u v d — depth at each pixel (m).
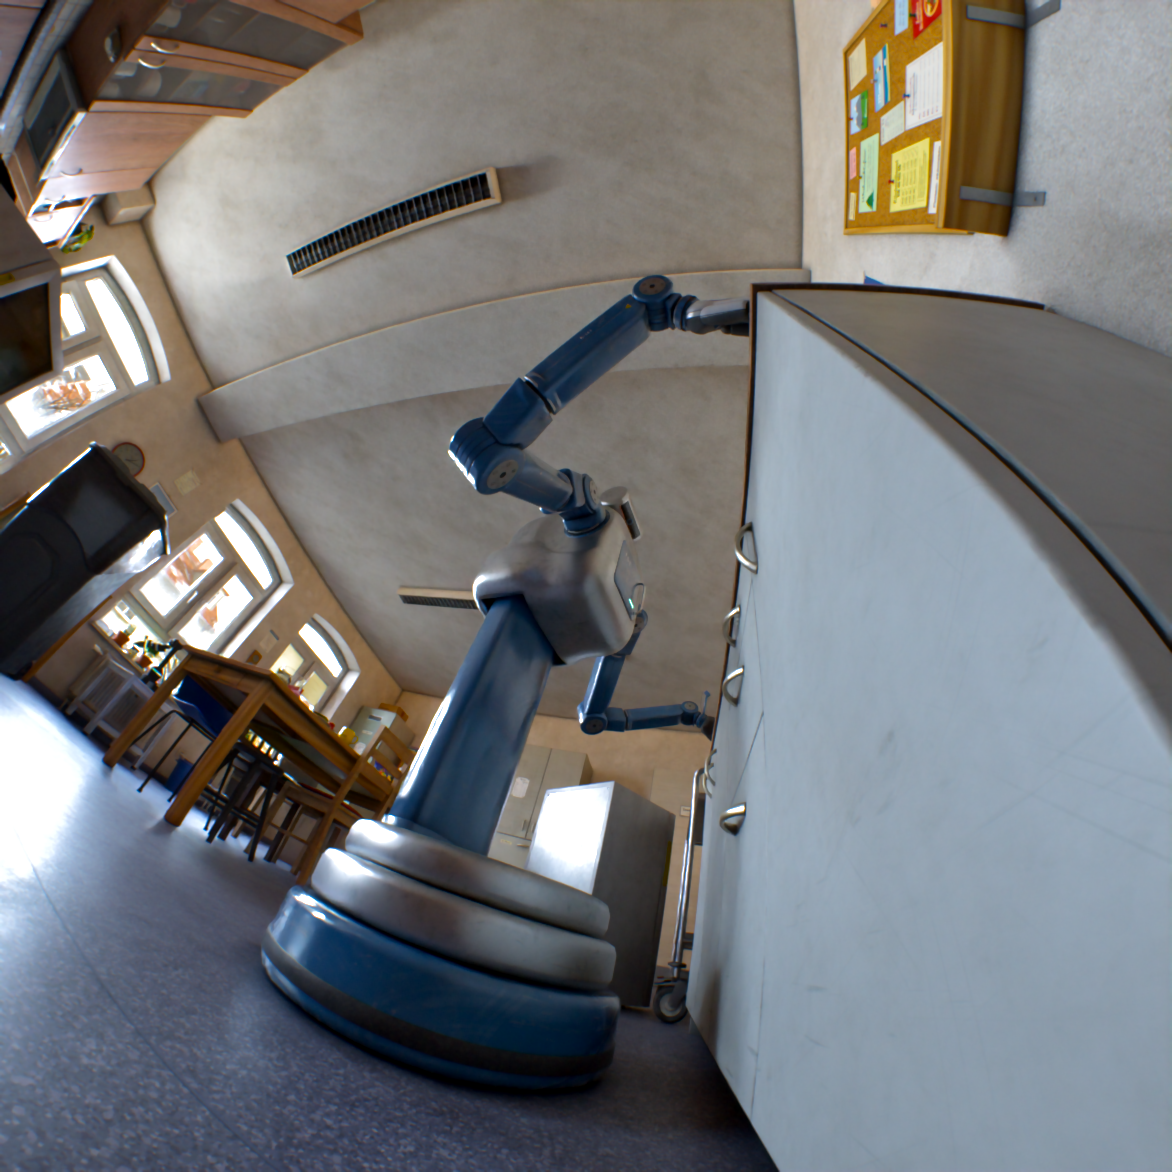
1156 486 0.077
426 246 1.988
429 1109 0.225
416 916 0.429
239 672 1.645
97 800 0.653
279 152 1.656
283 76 1.136
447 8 1.137
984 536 0.095
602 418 2.492
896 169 0.678
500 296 2.121
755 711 0.510
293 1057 0.221
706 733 1.627
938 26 0.357
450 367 2.265
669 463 2.588
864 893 0.138
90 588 1.472
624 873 1.477
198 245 2.082
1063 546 0.071
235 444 3.234
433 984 0.359
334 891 0.462
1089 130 0.213
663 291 0.663
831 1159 0.079
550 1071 0.337
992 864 0.072
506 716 0.969
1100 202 0.242
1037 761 0.066
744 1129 0.276
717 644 3.588
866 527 0.186
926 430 0.126
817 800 0.225
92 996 0.135
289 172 1.740
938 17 0.345
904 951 0.097
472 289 2.119
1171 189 0.152
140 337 2.349
